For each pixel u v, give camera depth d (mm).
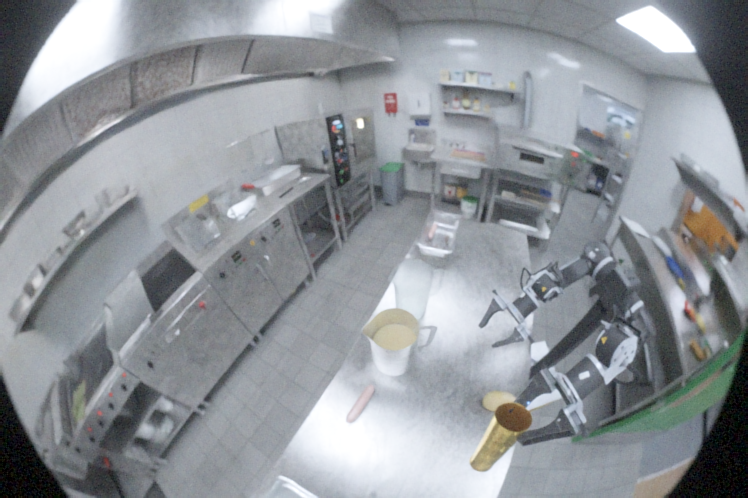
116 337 680
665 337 538
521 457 760
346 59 1997
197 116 1229
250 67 1304
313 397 1314
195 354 1065
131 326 755
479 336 662
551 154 1434
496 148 1814
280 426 1137
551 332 1400
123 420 568
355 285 2101
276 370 1480
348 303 1945
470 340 657
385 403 540
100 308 777
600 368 157
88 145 482
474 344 643
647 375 539
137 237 1066
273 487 317
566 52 1004
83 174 518
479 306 754
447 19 1435
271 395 1318
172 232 1335
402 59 2055
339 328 1753
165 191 1212
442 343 667
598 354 183
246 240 1330
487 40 1438
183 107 1081
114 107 501
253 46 1099
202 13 307
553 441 752
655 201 876
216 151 1526
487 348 623
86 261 659
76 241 479
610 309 375
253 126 1771
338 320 1815
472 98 2037
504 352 598
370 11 1087
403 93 2383
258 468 871
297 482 356
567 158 1371
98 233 740
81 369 421
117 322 767
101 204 657
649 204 989
